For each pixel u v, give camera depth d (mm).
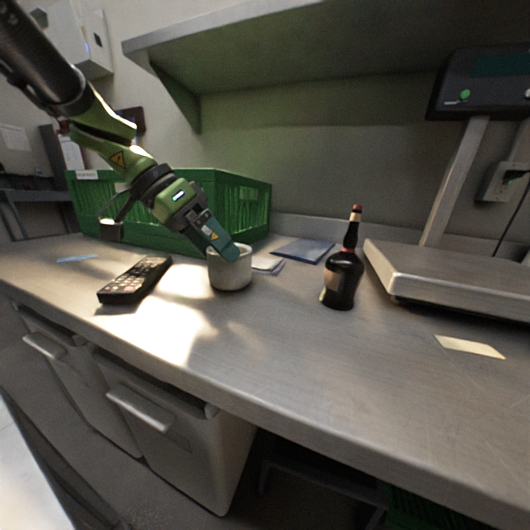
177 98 671
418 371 186
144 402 334
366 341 226
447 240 614
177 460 434
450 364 197
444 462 116
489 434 132
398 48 438
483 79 347
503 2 308
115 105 910
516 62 324
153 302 271
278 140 716
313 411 145
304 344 216
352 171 669
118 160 205
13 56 115
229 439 391
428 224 503
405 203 646
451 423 139
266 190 678
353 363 193
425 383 173
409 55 455
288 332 234
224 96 722
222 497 452
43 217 2448
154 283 327
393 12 353
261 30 426
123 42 514
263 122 710
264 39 452
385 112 574
